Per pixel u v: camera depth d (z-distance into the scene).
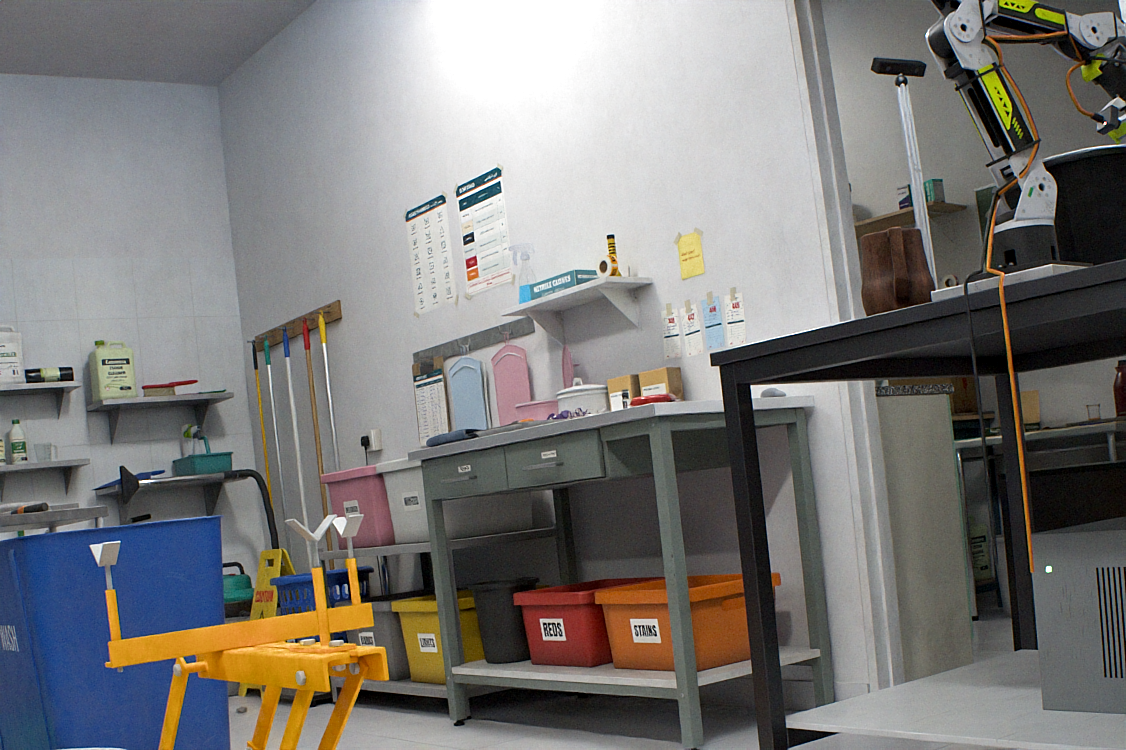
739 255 3.636
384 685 4.561
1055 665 2.018
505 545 4.744
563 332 4.328
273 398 6.070
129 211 6.115
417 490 4.321
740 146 3.579
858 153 5.870
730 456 2.254
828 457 3.455
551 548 4.518
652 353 3.985
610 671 3.522
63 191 5.924
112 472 6.017
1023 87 5.101
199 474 5.906
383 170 5.162
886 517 3.443
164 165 6.226
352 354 5.524
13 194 5.783
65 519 3.371
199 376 6.292
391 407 5.303
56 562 2.530
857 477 3.380
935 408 3.820
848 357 2.001
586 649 3.657
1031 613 2.691
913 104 5.575
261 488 6.064
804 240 3.432
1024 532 2.685
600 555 4.302
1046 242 1.775
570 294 4.002
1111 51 1.835
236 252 6.390
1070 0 4.850
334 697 4.887
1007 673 2.444
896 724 2.100
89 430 5.959
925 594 3.748
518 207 4.458
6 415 5.732
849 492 3.408
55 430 5.864
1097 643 1.947
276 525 6.322
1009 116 1.778
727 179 3.637
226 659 2.186
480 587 3.974
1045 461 5.260
